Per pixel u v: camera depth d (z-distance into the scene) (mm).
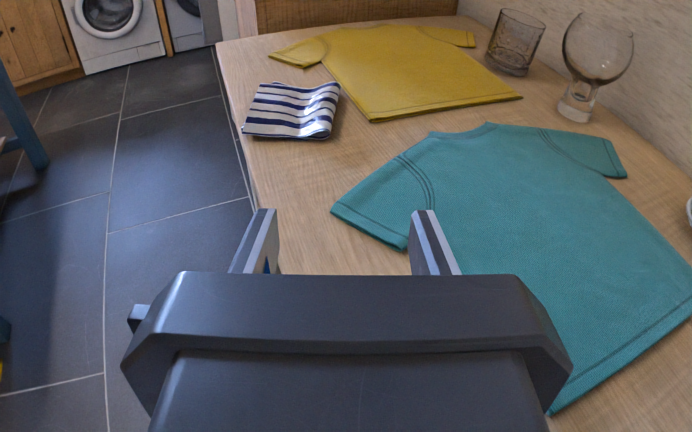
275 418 70
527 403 73
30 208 1494
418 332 86
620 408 268
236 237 1427
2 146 1482
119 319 1166
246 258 127
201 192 1586
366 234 393
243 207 1533
